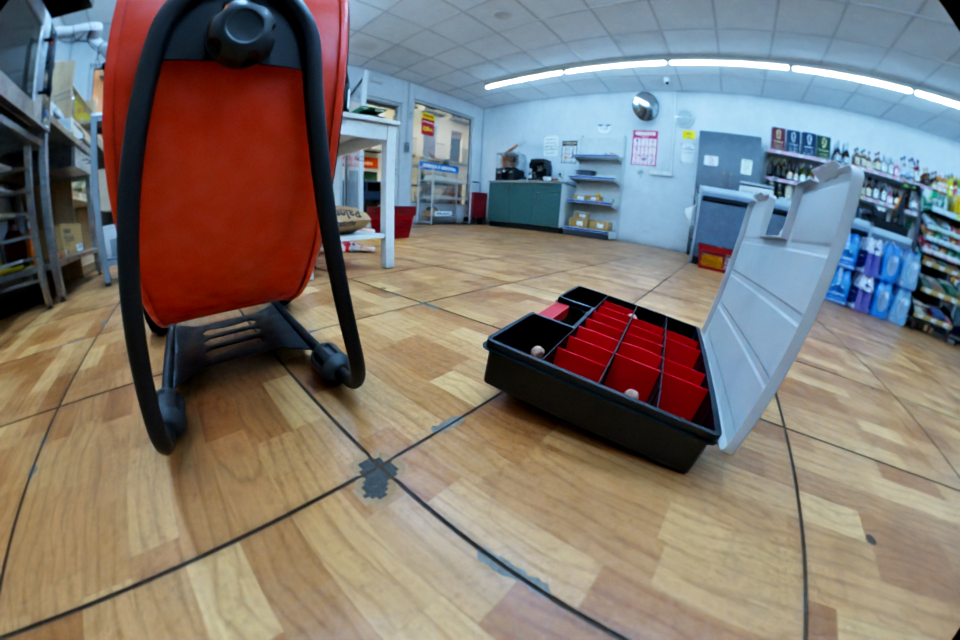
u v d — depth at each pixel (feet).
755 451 1.118
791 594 0.493
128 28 0.342
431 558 0.759
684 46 7.865
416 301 3.097
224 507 0.785
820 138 7.494
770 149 9.092
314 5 0.688
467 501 0.965
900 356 2.270
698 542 0.753
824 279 0.608
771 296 1.034
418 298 3.174
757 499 0.865
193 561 0.585
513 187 17.744
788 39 4.992
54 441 0.728
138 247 0.572
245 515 0.781
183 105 0.562
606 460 1.153
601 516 0.900
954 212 2.706
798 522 0.718
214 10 0.458
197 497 0.787
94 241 4.365
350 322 1.145
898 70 3.016
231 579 0.574
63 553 0.384
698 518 0.842
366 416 1.360
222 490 0.845
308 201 1.040
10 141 1.176
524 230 17.057
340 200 14.398
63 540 0.417
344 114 3.296
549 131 17.011
